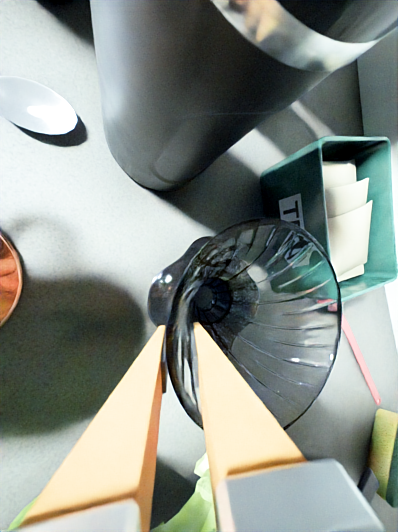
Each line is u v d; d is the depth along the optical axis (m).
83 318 0.162
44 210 0.151
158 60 0.068
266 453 0.052
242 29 0.051
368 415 0.321
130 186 0.173
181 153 0.114
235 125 0.089
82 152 0.159
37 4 0.149
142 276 0.179
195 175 0.164
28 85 0.142
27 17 0.147
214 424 0.059
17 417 0.149
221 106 0.075
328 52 0.056
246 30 0.051
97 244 0.164
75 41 0.157
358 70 0.289
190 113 0.081
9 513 0.150
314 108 0.260
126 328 0.175
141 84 0.080
